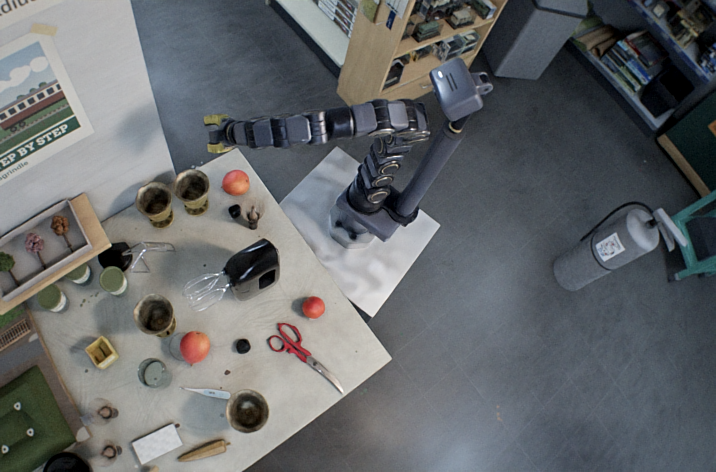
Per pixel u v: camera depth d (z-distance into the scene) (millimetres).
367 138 2371
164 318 1030
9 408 844
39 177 834
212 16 2509
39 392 884
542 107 2774
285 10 2508
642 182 2739
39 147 770
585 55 2980
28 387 873
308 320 1135
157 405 980
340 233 1327
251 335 1091
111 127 878
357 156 2314
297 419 1037
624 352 2210
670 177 2840
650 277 2445
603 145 2778
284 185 2166
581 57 3036
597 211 2536
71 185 929
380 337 1981
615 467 1952
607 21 3166
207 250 1148
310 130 720
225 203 1208
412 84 2308
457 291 2141
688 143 2719
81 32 641
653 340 2281
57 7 571
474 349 2047
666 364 2241
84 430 897
